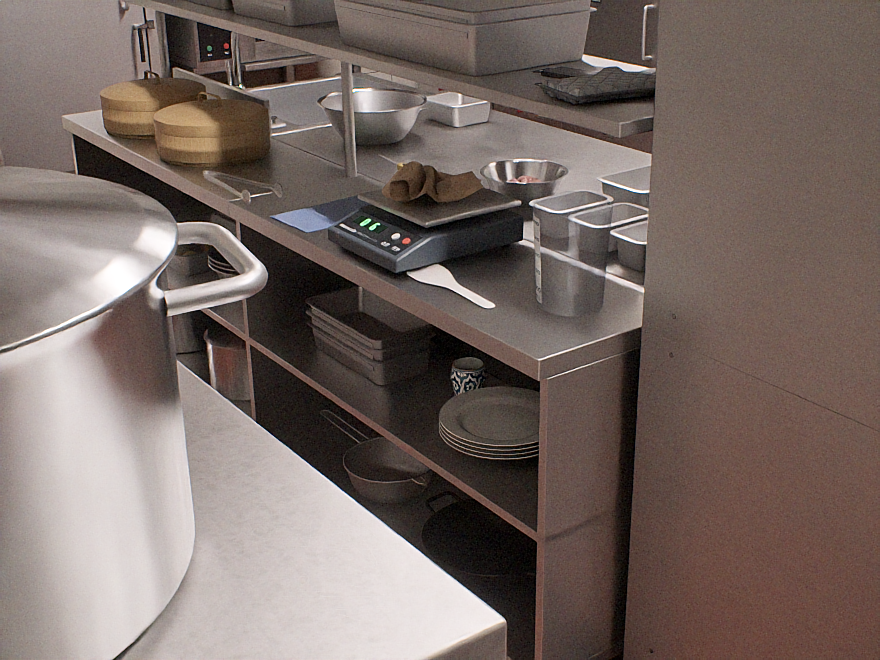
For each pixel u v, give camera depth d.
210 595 0.453
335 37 2.689
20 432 0.360
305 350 2.869
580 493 2.131
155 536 0.426
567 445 2.070
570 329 2.077
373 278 2.340
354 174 2.979
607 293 2.232
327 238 2.547
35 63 4.841
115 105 3.345
